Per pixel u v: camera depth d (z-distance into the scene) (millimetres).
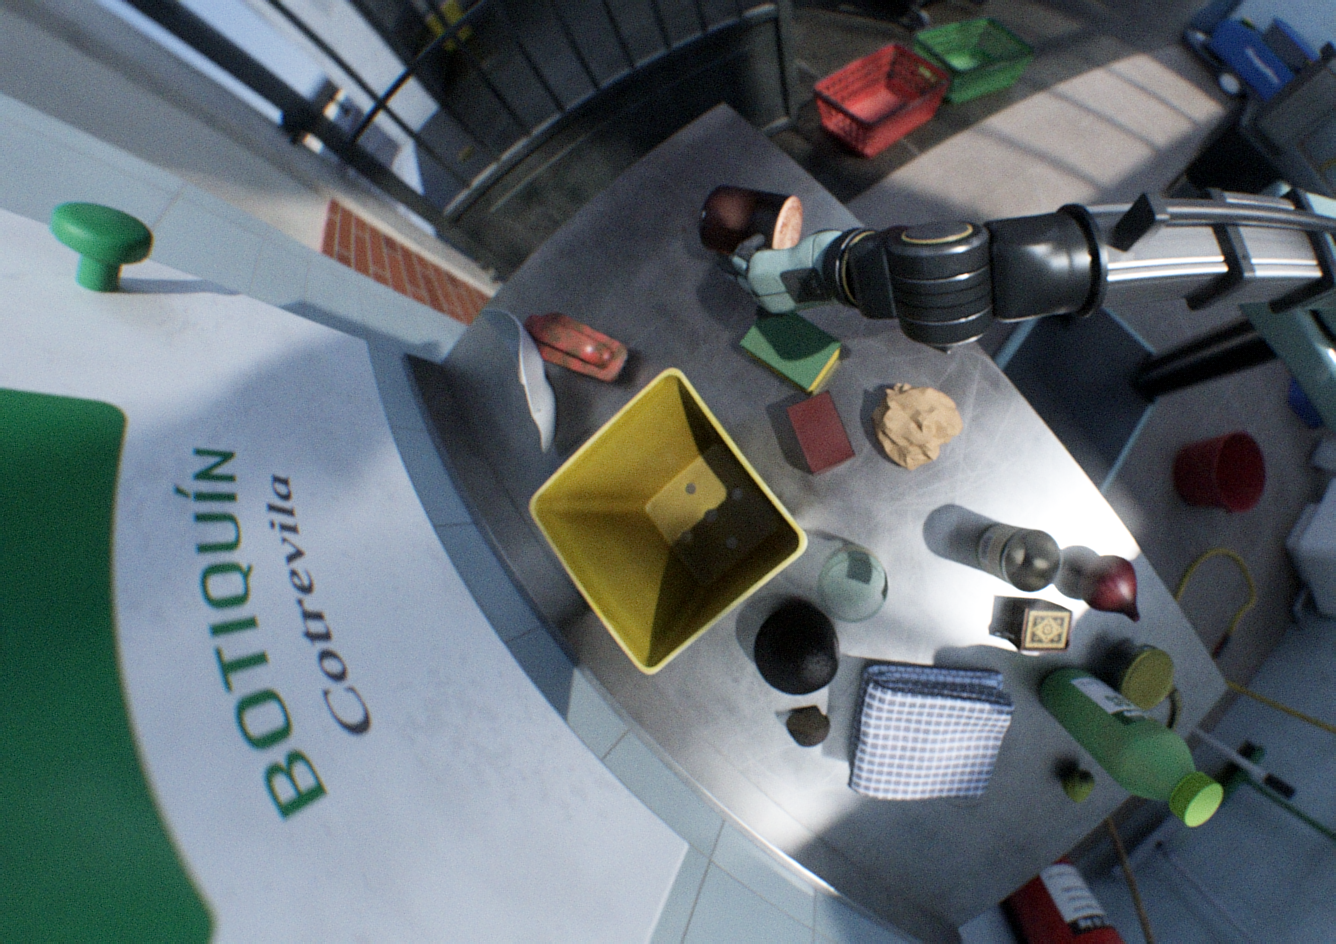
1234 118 406
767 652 451
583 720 371
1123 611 475
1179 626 555
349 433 139
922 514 529
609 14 573
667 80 913
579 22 1345
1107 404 1216
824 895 430
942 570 530
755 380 517
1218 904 789
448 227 790
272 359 61
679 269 512
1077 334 1213
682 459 487
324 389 121
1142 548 1493
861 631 521
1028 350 1200
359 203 384
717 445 509
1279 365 1574
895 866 518
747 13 823
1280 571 1554
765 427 517
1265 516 1548
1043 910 607
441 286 750
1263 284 263
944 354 535
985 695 467
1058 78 1526
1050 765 537
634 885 140
